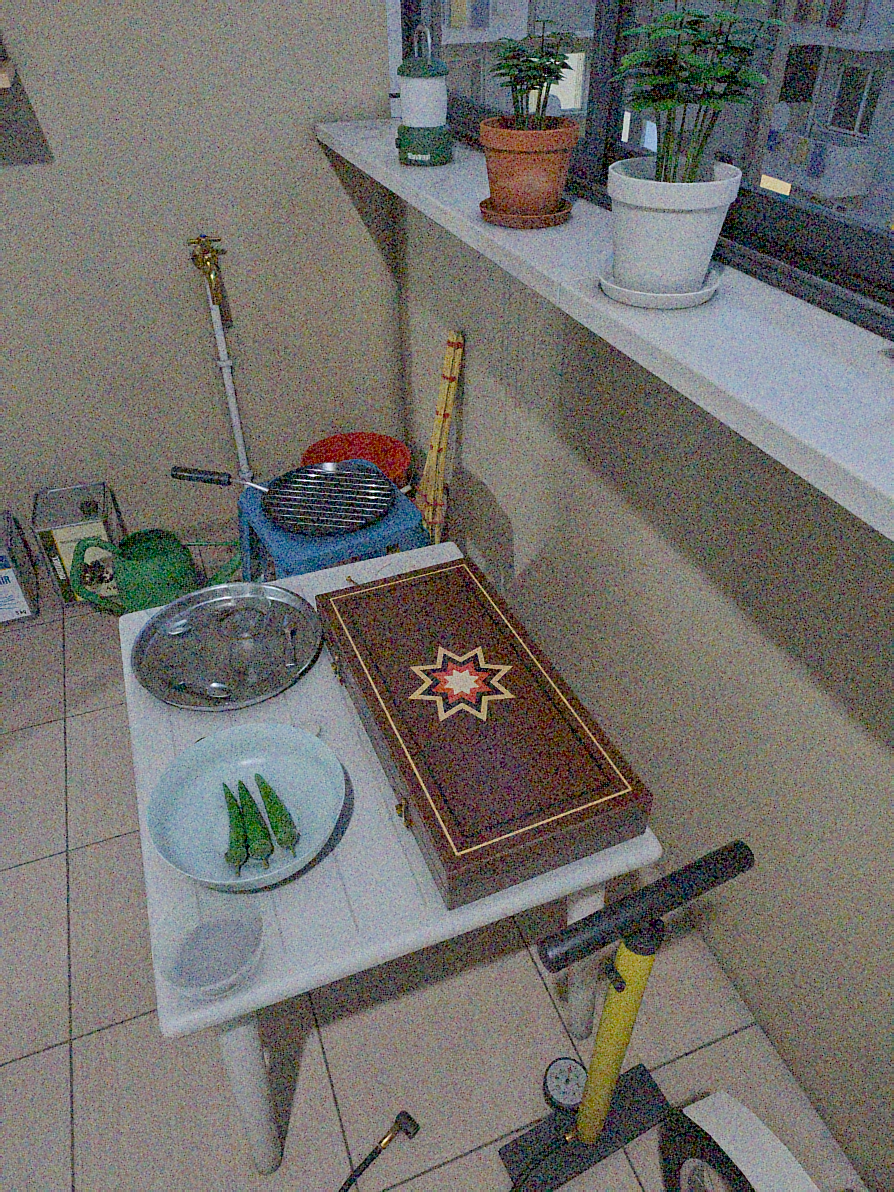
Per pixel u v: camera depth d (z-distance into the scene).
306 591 1.193
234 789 0.900
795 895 1.007
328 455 2.092
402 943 0.773
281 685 1.013
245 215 1.743
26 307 1.695
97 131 1.562
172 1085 1.105
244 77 1.597
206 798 0.885
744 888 1.115
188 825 0.856
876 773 0.828
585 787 0.833
